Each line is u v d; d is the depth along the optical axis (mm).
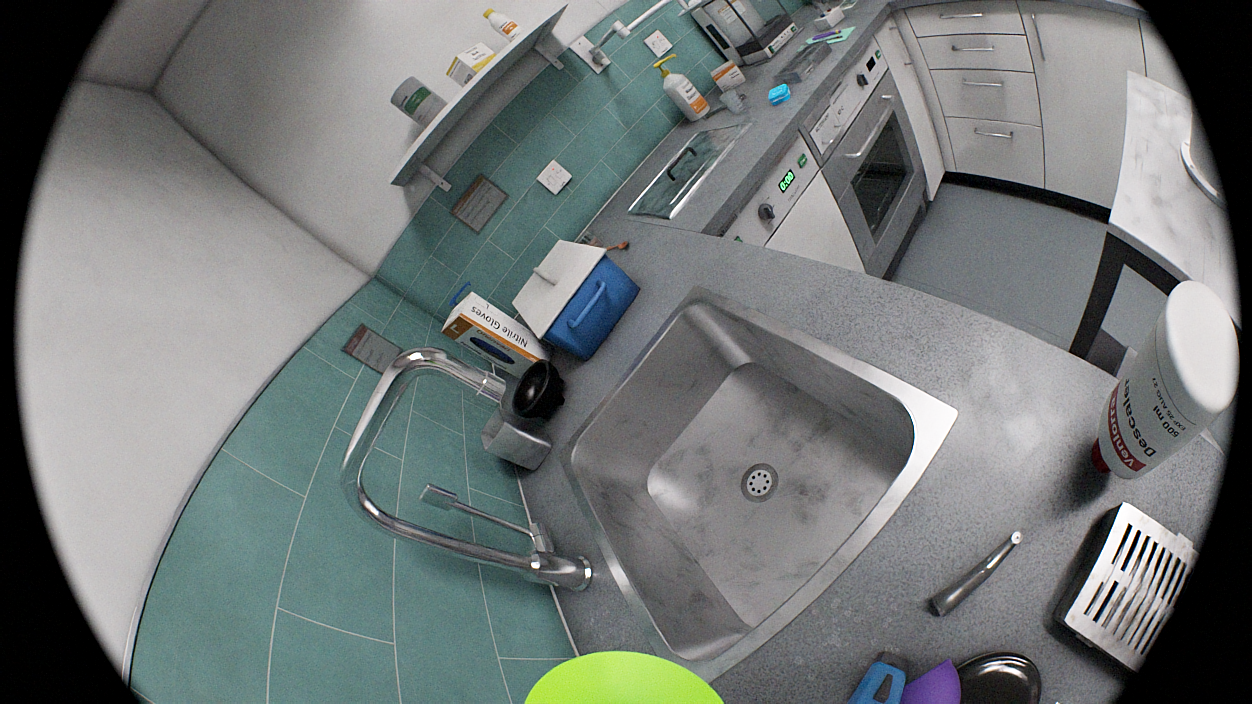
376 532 319
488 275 1120
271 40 487
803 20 1026
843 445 451
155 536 79
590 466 596
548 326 639
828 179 810
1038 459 151
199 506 144
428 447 541
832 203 845
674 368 622
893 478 371
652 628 314
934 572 176
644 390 614
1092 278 520
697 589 424
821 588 236
